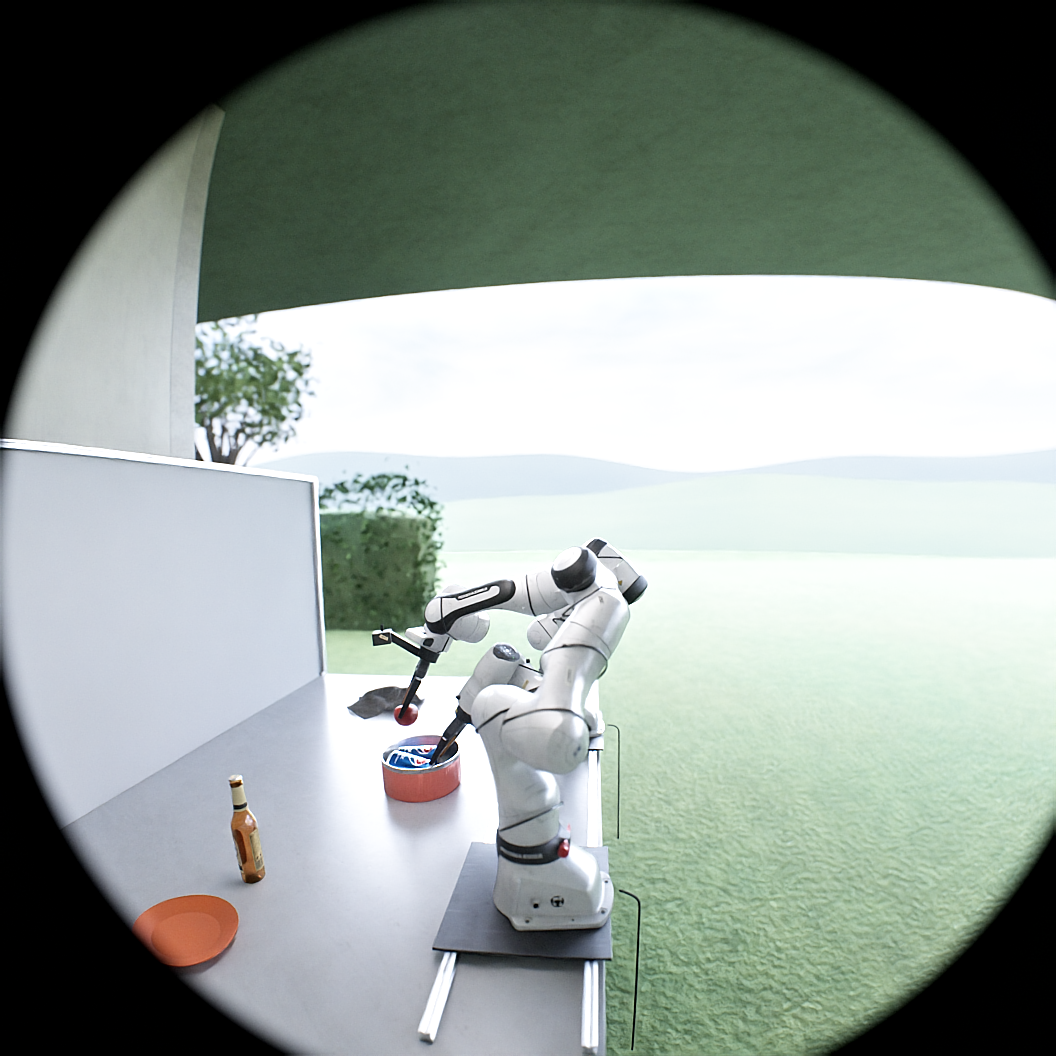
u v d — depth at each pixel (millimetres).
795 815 2443
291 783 1297
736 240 2961
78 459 1077
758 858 2129
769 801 2594
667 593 10031
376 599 6961
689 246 3058
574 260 3258
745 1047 1214
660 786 2809
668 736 3473
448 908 831
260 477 1846
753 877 2005
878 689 4208
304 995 644
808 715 3738
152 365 1540
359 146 2055
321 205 2488
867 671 4725
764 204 2558
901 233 2705
